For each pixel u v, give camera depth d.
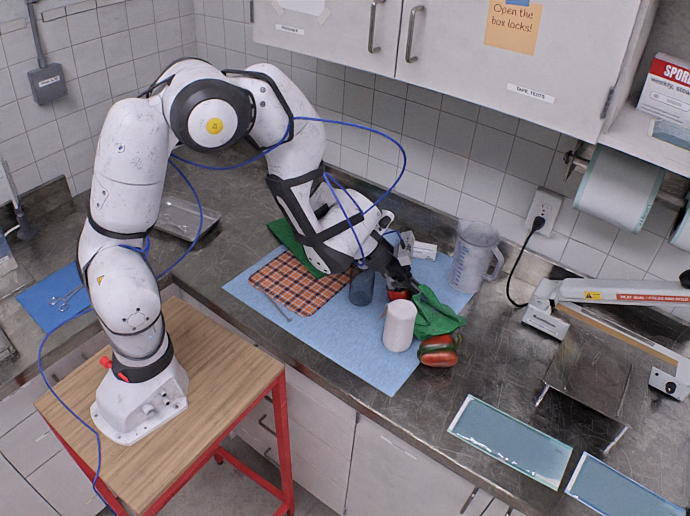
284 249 1.391
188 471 0.876
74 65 1.364
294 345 1.117
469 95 0.839
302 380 1.190
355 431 1.170
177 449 0.882
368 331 1.162
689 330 1.076
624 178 0.897
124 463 0.846
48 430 1.159
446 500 1.064
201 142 0.625
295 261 1.346
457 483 0.998
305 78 1.488
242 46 1.583
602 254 1.166
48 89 1.291
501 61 0.771
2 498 1.087
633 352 1.043
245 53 1.591
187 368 1.036
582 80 0.704
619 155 0.922
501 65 0.774
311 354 1.099
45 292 1.190
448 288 1.296
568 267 1.234
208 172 1.716
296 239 0.890
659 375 1.012
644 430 0.955
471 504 1.008
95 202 0.676
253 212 1.530
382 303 1.239
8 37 1.150
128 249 0.762
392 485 1.189
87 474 1.118
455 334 1.167
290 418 1.361
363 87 1.372
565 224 1.194
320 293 1.251
